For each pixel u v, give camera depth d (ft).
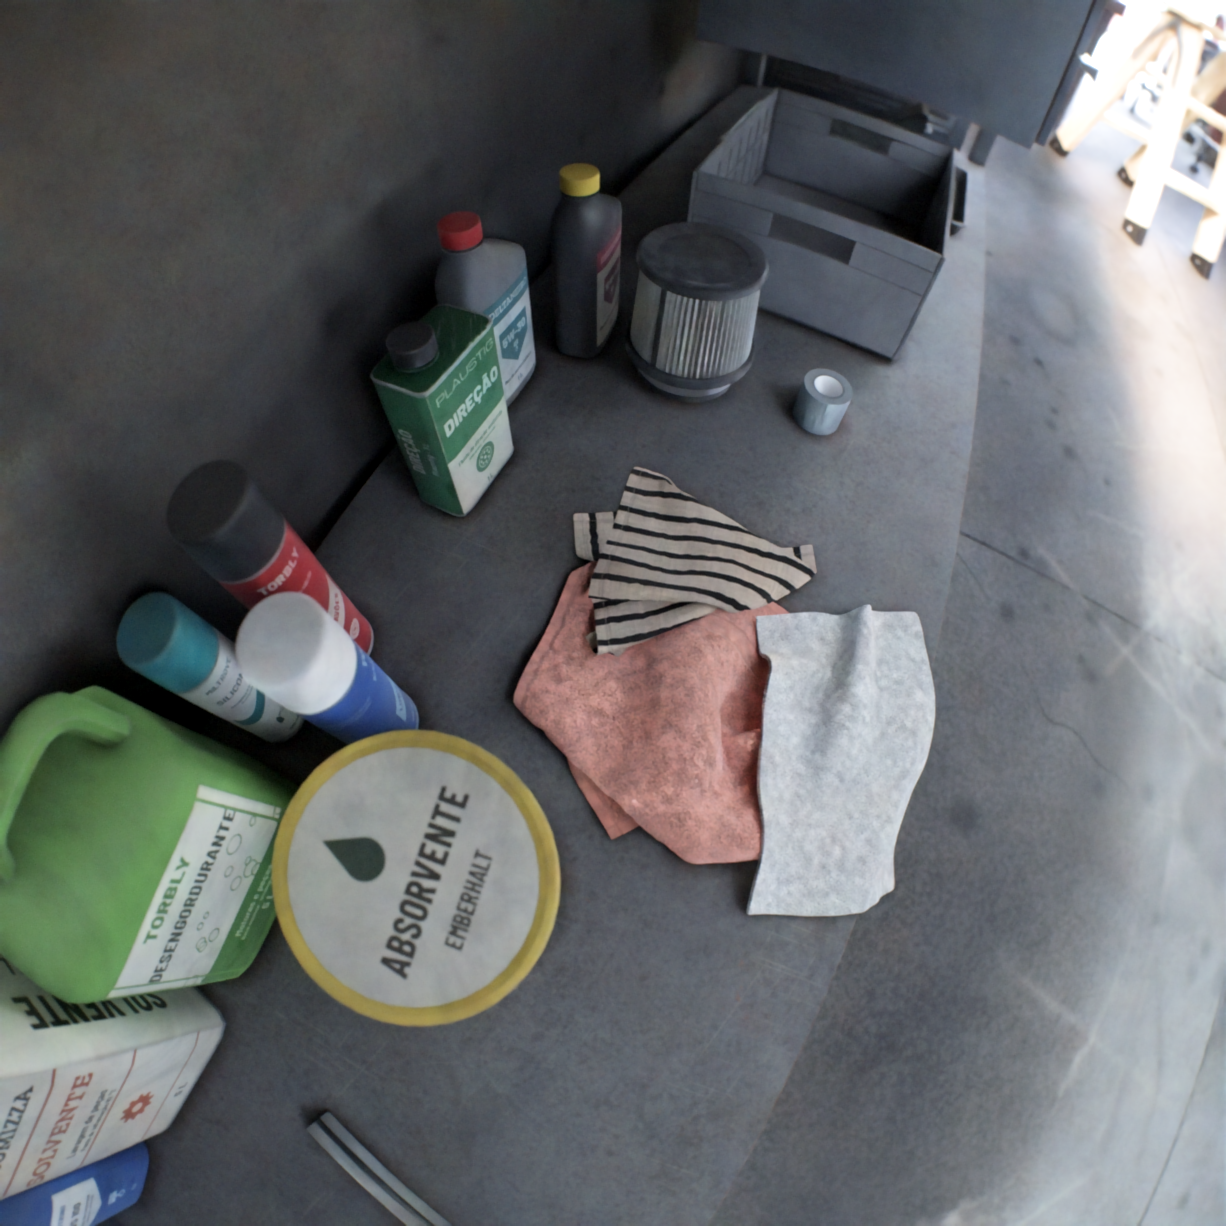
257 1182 1.101
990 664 2.369
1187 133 7.194
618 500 1.985
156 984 0.969
